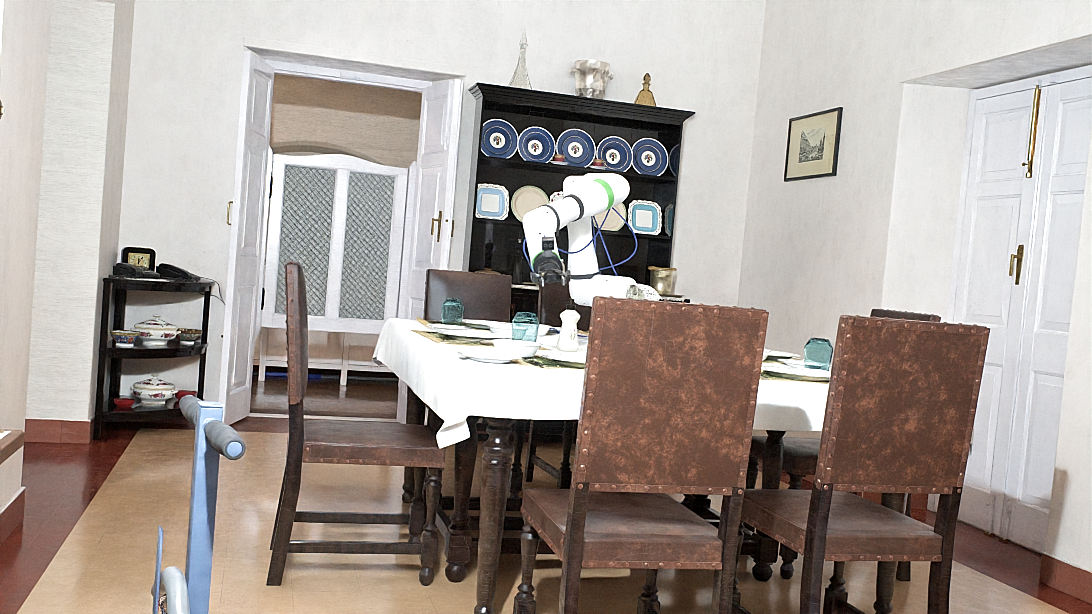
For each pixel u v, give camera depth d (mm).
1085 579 3635
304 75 5983
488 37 5910
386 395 7380
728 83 6337
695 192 6325
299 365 3035
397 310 6299
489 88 5685
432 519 3172
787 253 5883
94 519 3597
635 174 5996
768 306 6057
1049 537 3826
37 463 4365
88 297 4821
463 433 2595
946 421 2484
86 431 4846
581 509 2206
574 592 2217
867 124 5187
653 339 2183
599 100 5849
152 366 5531
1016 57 4219
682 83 6254
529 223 3528
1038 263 4397
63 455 4559
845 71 5422
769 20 6303
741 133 6383
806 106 5792
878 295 4990
